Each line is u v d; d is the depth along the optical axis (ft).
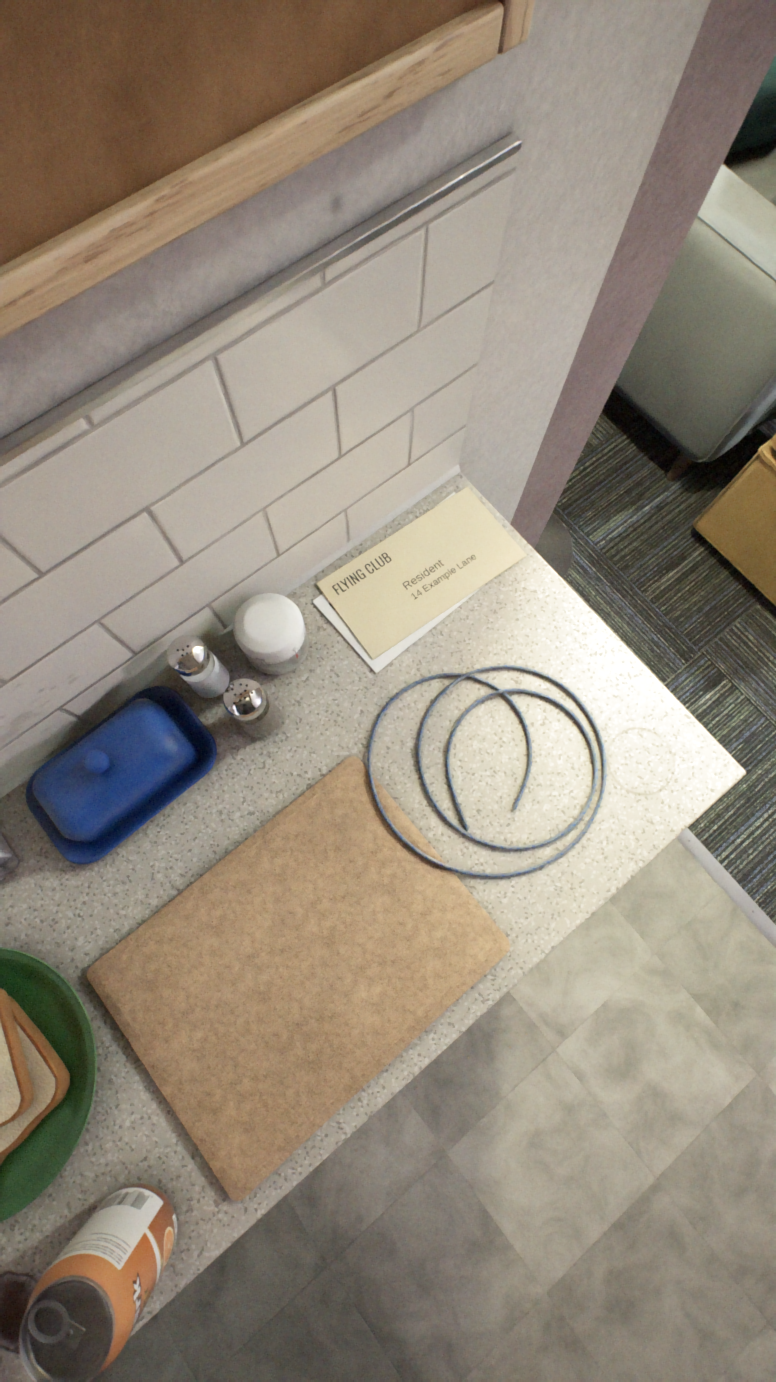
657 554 5.365
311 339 1.219
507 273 1.506
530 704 1.916
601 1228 4.068
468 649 1.962
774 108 3.980
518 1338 3.912
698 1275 4.005
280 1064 1.632
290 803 1.831
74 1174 1.581
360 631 1.963
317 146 0.887
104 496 1.190
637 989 4.449
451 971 1.694
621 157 1.442
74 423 1.022
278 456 1.441
